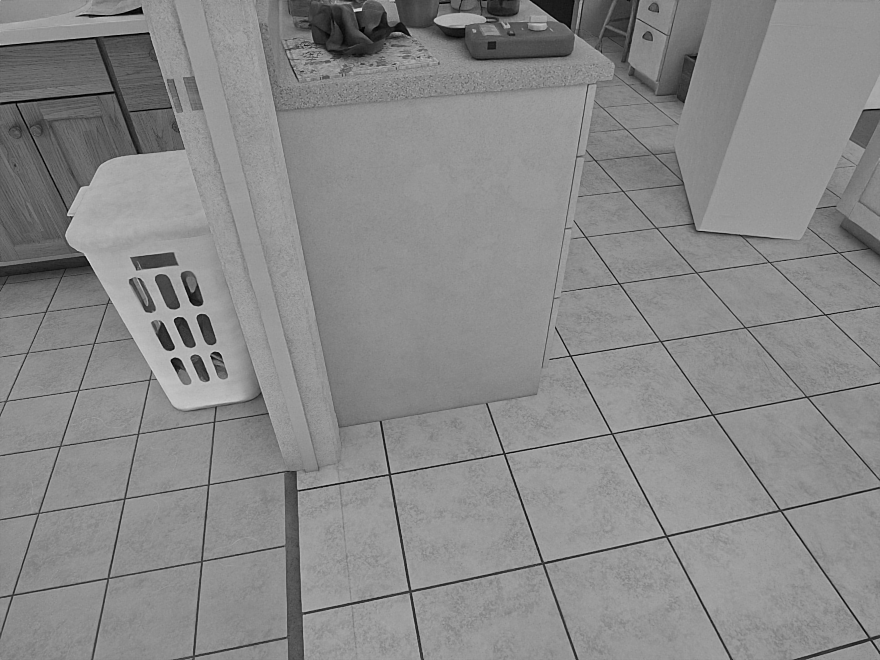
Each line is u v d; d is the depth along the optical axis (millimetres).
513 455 1490
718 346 1780
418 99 1013
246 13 775
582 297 1964
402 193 1130
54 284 2048
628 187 2524
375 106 1006
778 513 1357
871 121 3053
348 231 1162
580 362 1736
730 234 2244
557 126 1102
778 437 1521
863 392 1634
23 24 1545
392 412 1563
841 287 1992
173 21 759
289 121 993
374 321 1335
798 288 1991
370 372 1444
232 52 800
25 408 1620
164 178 1367
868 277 2033
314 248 1172
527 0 1365
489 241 1250
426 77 985
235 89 833
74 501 1399
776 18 1695
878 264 2091
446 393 1557
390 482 1437
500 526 1343
